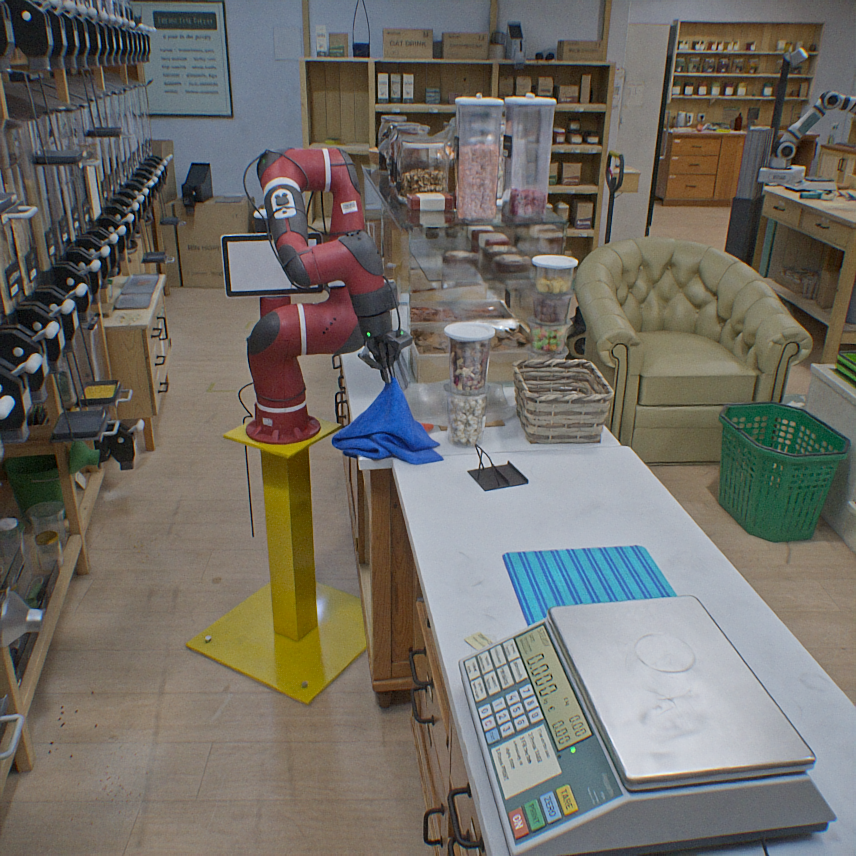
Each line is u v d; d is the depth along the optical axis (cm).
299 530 244.5
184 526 322.1
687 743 95.1
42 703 233.4
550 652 113.8
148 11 610.6
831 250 602.4
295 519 241.5
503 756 102.9
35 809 200.7
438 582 146.8
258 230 209.4
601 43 598.1
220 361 496.5
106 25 356.1
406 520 168.2
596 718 99.1
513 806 96.4
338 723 228.0
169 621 268.0
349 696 237.7
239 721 228.2
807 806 95.5
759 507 314.8
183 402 437.1
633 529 164.4
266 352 213.7
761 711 100.0
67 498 278.2
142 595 280.7
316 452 384.0
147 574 292.0
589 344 393.6
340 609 273.0
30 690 215.4
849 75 1044.6
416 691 200.3
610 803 91.2
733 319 387.2
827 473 319.4
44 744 219.6
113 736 222.5
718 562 154.0
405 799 204.9
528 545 158.5
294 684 240.1
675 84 1029.0
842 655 257.2
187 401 438.4
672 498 176.3
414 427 195.1
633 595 143.8
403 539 210.7
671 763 92.4
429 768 187.6
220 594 281.8
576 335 497.5
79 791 205.8
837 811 103.0
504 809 96.6
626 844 93.4
